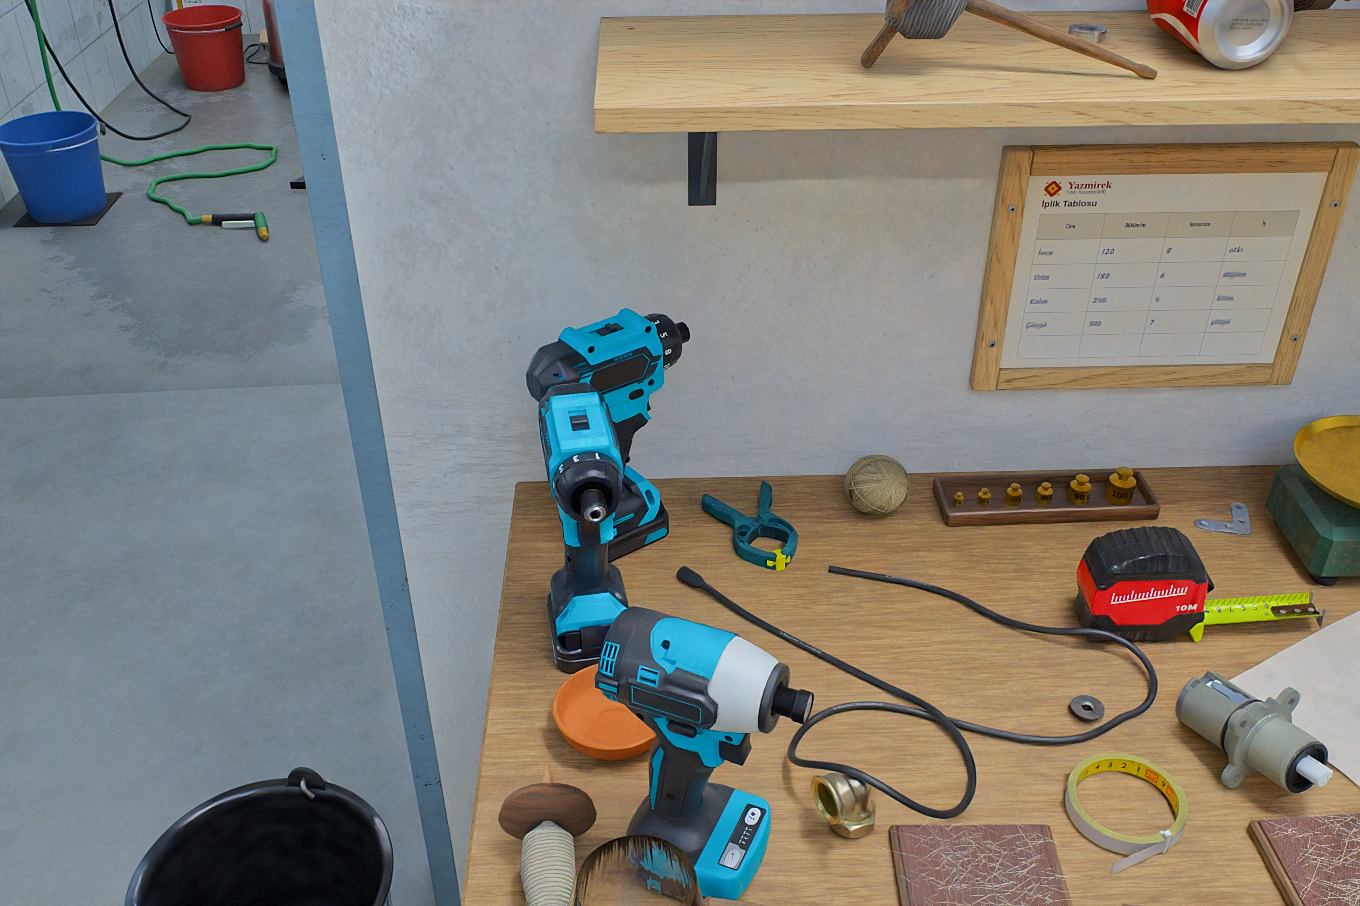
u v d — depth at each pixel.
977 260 1.112
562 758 0.935
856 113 0.813
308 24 0.980
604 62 0.884
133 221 3.675
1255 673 1.000
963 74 0.856
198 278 3.367
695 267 1.108
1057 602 1.075
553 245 1.093
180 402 2.886
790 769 0.925
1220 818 0.883
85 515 2.531
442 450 1.209
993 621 1.056
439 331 1.137
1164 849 0.855
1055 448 1.227
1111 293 1.119
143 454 2.711
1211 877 0.842
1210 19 0.836
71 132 3.739
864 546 1.141
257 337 3.098
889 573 1.109
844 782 0.848
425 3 0.975
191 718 2.068
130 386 2.938
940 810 0.863
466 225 1.080
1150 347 1.152
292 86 1.007
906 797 0.850
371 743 2.021
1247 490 1.206
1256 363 1.163
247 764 1.985
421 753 1.440
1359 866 0.832
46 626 2.256
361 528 2.489
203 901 1.600
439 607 1.320
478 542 1.273
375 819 1.562
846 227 1.091
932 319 1.144
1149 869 0.849
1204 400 1.200
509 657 1.025
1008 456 1.231
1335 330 1.161
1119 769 0.916
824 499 1.200
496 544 1.275
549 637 1.044
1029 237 1.087
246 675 2.150
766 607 1.073
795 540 1.126
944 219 1.089
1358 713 0.958
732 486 1.219
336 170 1.048
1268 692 0.982
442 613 1.325
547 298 1.121
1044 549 1.135
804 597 1.083
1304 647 1.021
